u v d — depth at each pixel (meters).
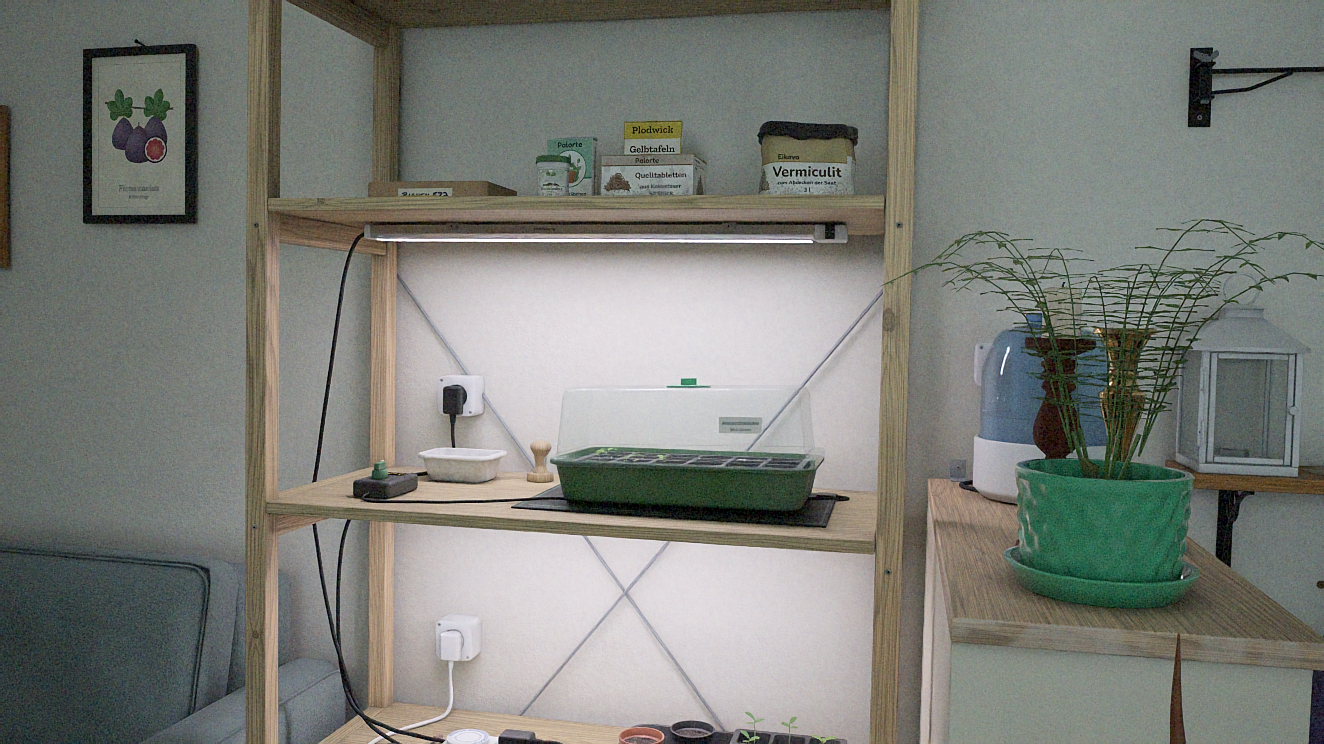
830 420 1.749
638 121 1.670
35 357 2.085
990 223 1.682
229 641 1.786
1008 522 1.304
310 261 1.945
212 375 1.999
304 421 1.960
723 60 1.765
